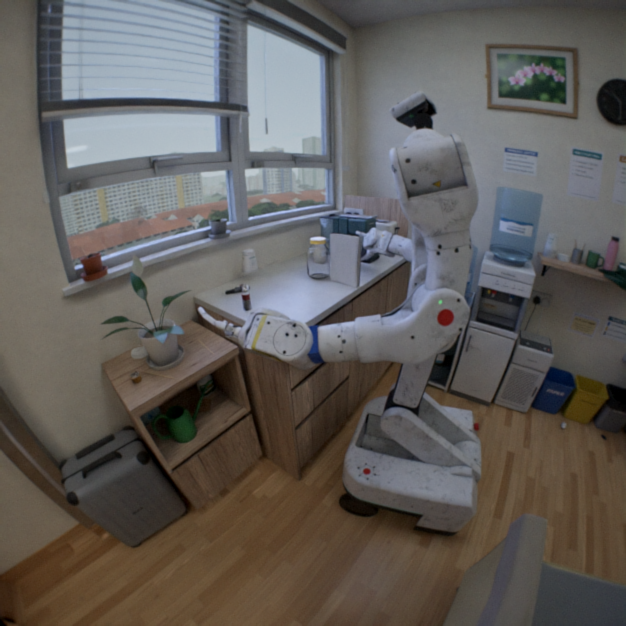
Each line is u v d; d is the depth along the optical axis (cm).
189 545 87.2
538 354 132.0
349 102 165.2
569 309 135.6
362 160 189.3
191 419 94.0
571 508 82.5
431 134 46.0
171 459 84.1
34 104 42.6
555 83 91.7
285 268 143.2
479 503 101.2
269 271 139.7
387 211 170.5
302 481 123.8
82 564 64.6
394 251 107.3
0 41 26.6
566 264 117.0
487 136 132.0
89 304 76.9
